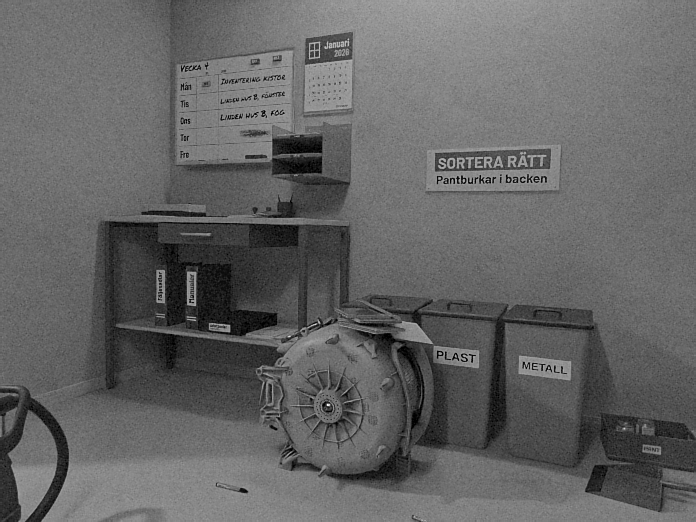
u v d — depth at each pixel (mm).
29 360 2312
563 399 1867
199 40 2954
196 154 2985
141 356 2931
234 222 2304
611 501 1647
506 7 2305
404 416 1634
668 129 2087
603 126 2178
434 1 2427
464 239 2424
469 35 2373
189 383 2792
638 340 2164
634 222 2149
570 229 2245
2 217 2174
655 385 2147
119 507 1547
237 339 2381
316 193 2712
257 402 2511
